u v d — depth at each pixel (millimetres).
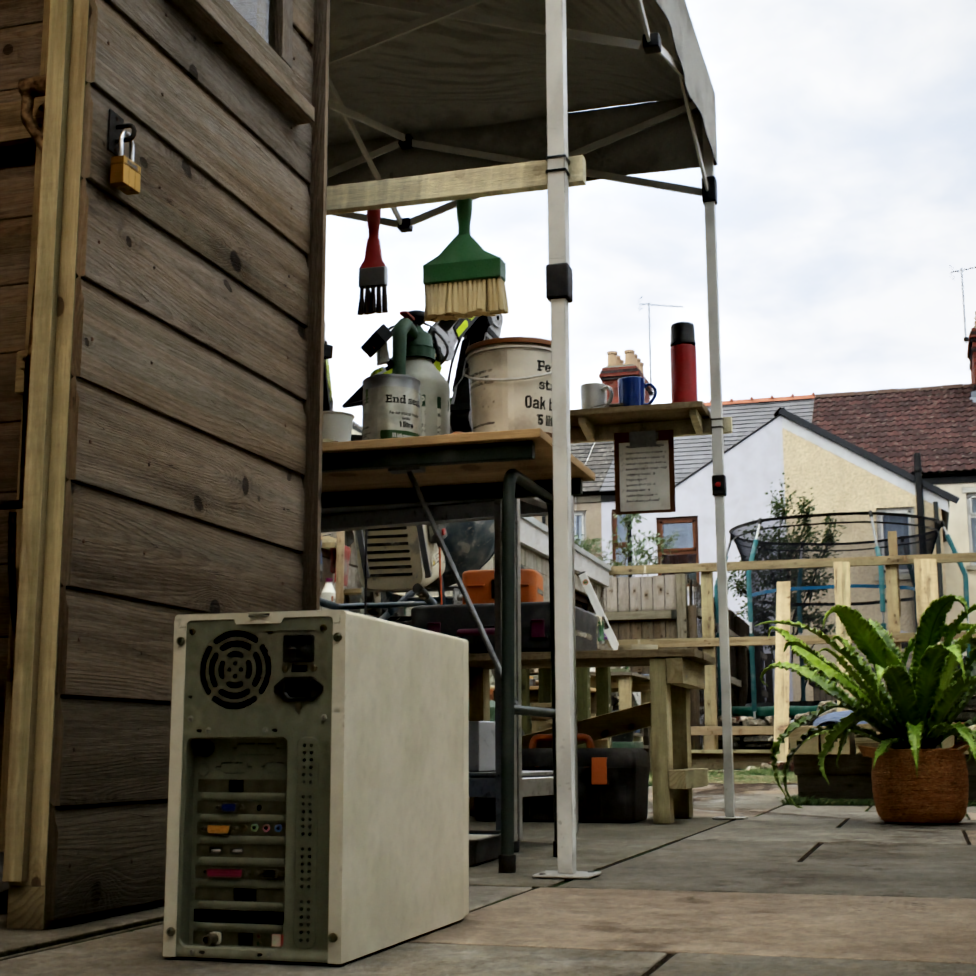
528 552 10968
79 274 1673
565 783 2253
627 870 2357
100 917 1651
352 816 1358
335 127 4780
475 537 5754
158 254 1839
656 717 3864
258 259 2125
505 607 2400
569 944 1466
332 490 2888
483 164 4690
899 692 3777
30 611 1599
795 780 8581
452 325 3058
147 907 1750
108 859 1651
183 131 1922
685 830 3520
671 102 4538
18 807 1562
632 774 3891
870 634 3849
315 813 1345
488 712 4396
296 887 1338
